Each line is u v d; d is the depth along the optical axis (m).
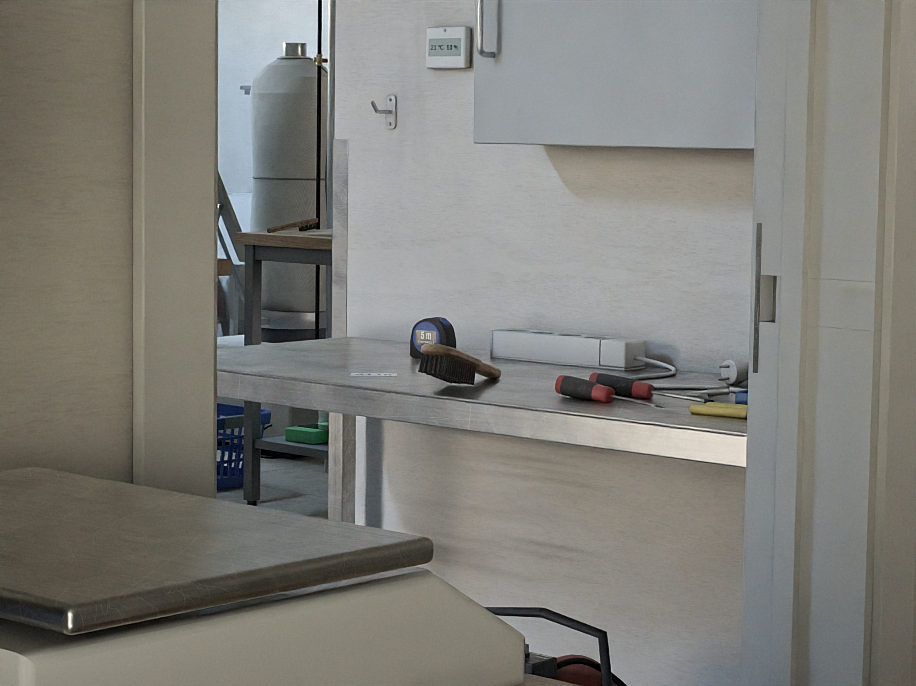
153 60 1.527
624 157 3.574
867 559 2.305
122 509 1.170
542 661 3.235
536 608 3.293
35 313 1.483
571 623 3.245
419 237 3.882
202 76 1.561
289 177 8.339
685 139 3.284
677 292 3.521
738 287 3.443
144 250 1.534
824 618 2.342
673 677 3.575
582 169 3.633
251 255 7.075
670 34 3.290
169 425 1.562
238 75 11.742
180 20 1.542
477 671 1.152
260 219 8.444
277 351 3.708
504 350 3.633
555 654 3.736
